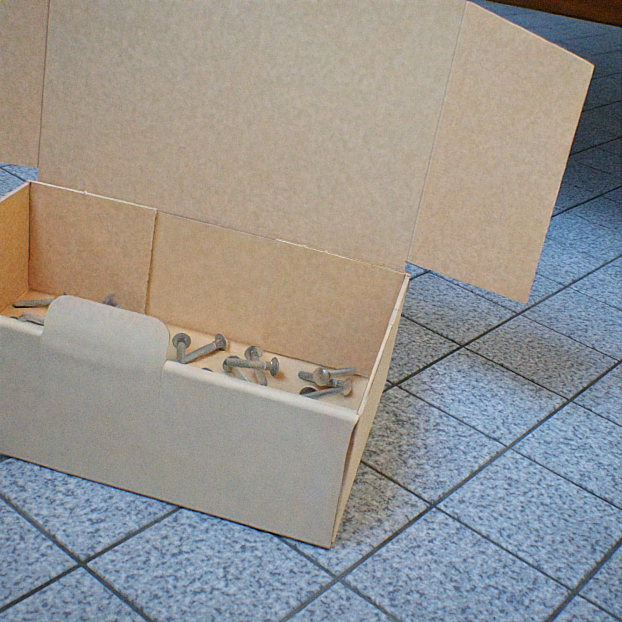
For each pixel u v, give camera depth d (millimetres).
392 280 738
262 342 785
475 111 675
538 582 601
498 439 736
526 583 599
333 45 689
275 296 766
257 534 599
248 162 732
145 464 601
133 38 719
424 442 716
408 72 684
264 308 776
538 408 785
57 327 578
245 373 755
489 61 661
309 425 562
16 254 780
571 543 640
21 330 582
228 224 754
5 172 1039
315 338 773
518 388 808
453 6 662
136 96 734
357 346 767
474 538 629
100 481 615
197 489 599
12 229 764
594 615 584
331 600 560
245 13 694
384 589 575
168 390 574
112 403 588
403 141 702
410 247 728
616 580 615
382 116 699
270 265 760
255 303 776
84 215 776
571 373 846
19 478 610
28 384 597
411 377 799
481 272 703
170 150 743
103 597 534
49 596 529
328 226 736
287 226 744
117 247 781
